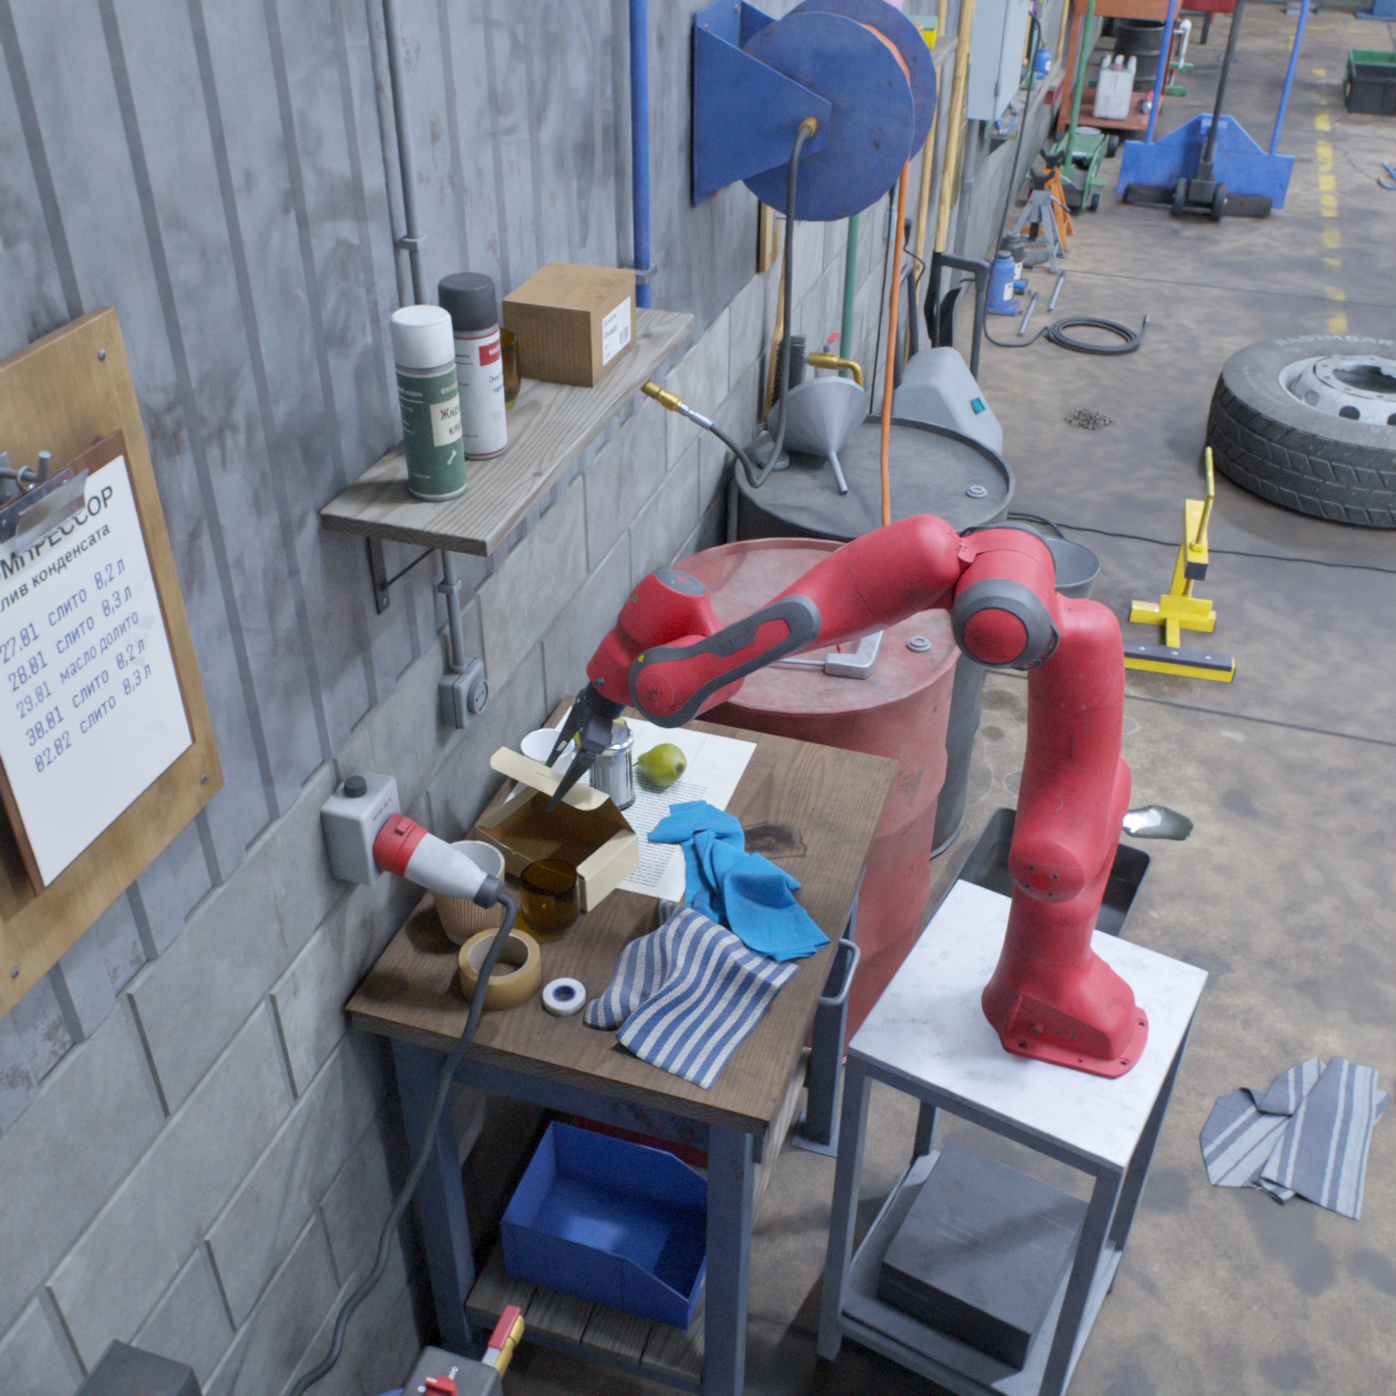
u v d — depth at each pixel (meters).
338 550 1.672
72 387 1.175
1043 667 1.667
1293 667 4.075
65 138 1.136
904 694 2.411
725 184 2.578
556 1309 2.260
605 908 2.024
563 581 2.360
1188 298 6.435
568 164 2.070
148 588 1.275
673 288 2.618
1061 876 1.718
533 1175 2.333
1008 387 5.631
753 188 2.589
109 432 1.228
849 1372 2.392
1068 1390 2.369
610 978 1.917
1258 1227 2.617
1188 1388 2.372
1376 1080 2.885
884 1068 1.947
